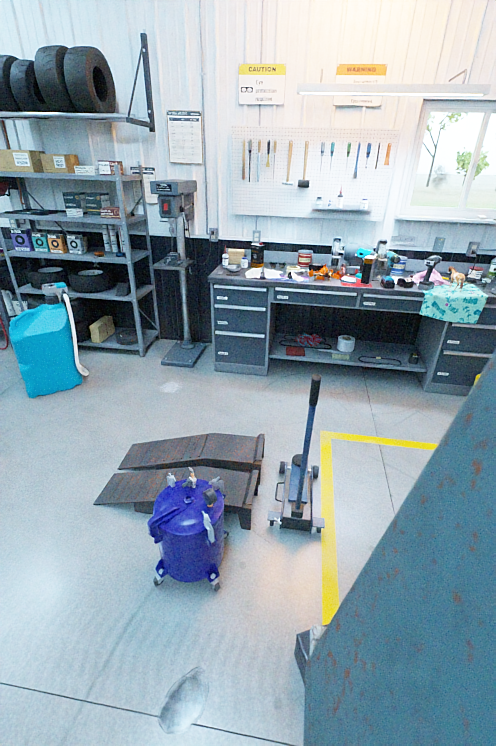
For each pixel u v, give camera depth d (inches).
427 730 12.86
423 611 14.88
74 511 79.36
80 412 110.35
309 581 67.47
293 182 119.46
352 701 19.05
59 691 52.52
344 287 110.32
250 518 74.72
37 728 49.05
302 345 137.66
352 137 112.62
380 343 141.64
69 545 72.36
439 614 13.82
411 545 17.13
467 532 13.41
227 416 110.73
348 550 73.15
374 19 100.19
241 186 123.75
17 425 104.17
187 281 134.21
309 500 83.81
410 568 16.70
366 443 101.72
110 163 116.27
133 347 141.03
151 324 155.87
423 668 13.95
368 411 115.12
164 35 108.66
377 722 16.18
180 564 62.06
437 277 114.78
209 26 106.16
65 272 137.15
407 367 125.14
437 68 102.99
